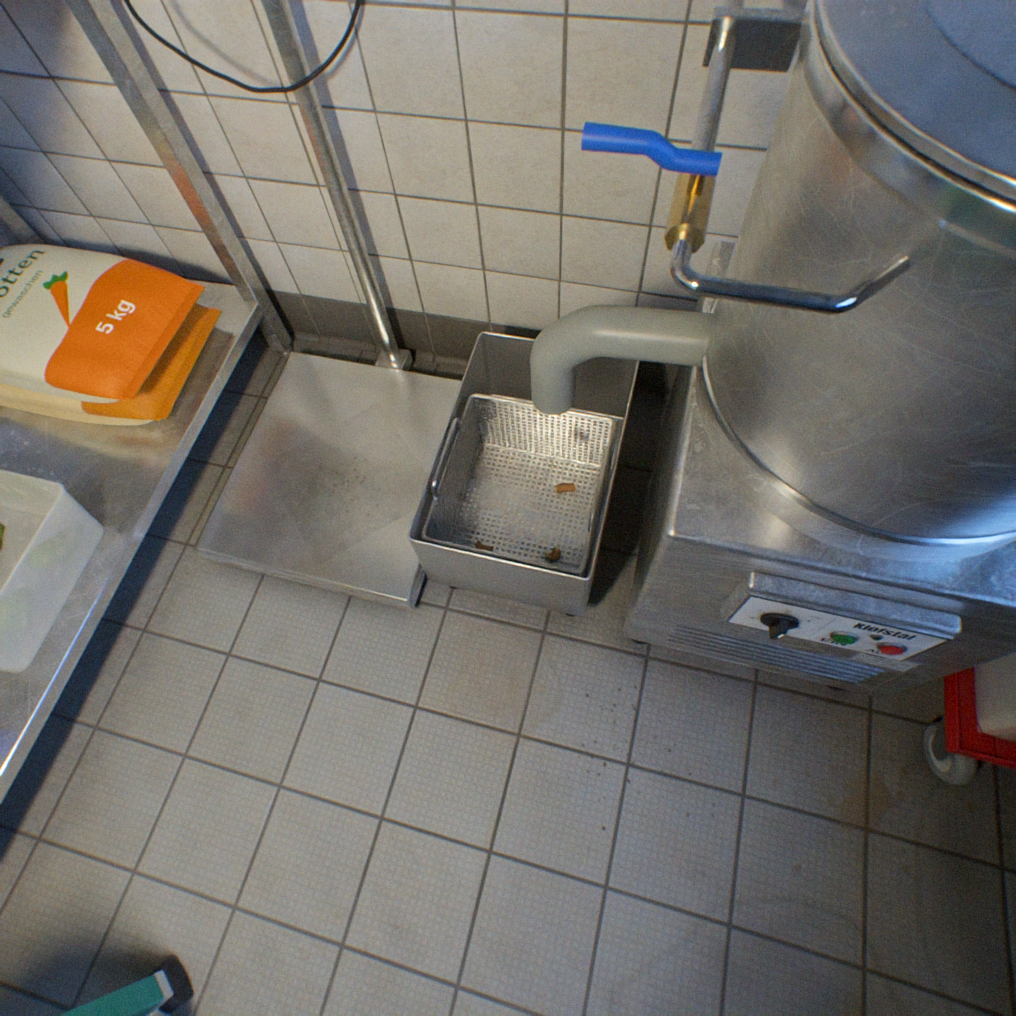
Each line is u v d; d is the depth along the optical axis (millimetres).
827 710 1151
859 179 415
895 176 385
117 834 1150
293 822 1137
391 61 930
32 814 1176
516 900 1061
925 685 1157
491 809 1123
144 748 1211
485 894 1068
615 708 1181
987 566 677
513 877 1075
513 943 1035
